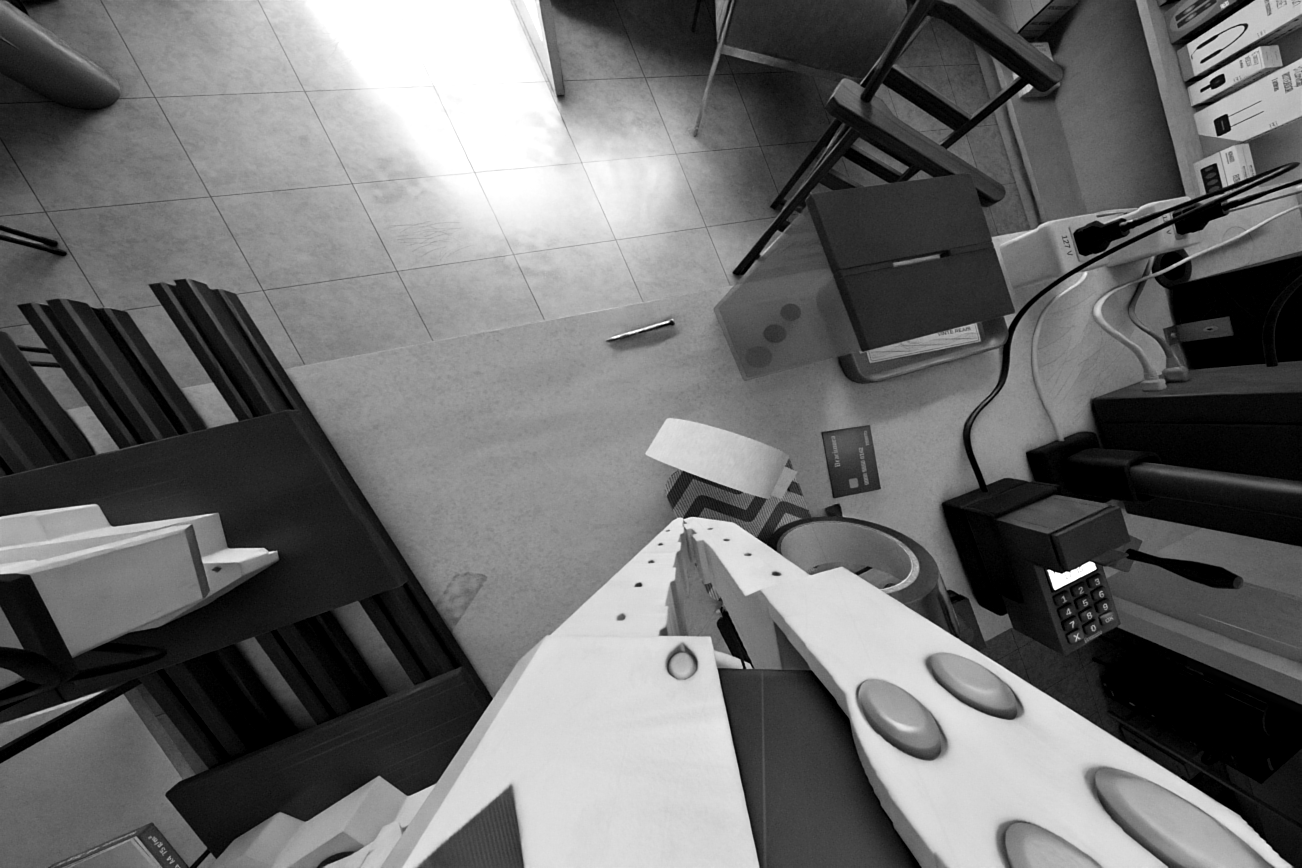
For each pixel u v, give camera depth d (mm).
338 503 154
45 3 828
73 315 139
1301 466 214
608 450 207
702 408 220
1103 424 293
